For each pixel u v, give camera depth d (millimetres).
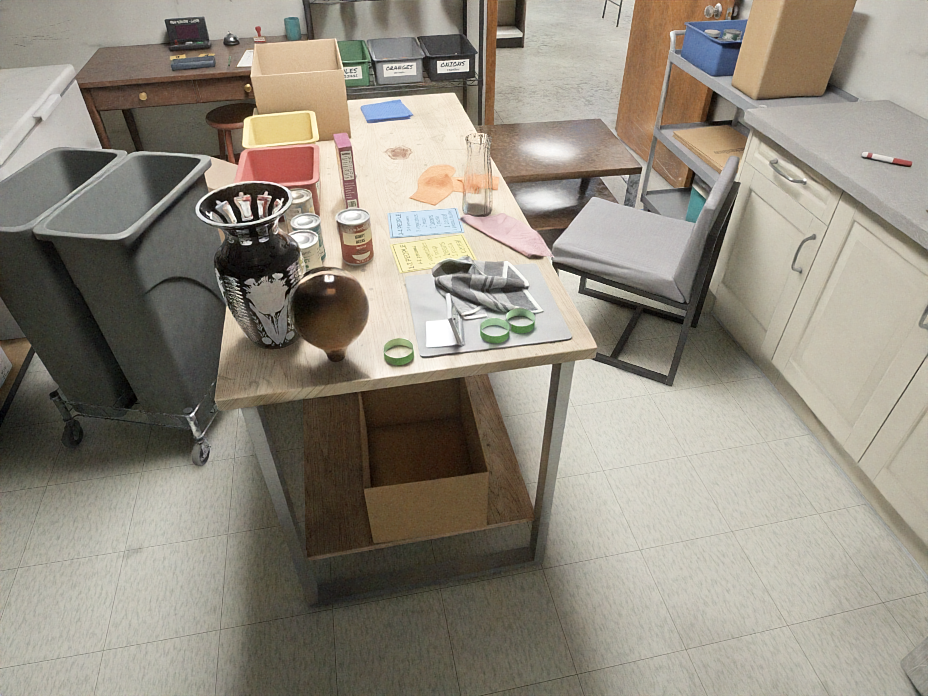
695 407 2322
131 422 2265
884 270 1733
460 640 1672
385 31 3523
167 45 3294
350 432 1967
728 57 2533
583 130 3179
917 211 1615
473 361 1233
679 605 1744
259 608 1738
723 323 2675
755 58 2331
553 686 1582
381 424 1976
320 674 1604
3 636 1670
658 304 2802
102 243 1567
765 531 1922
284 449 2171
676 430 2236
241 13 3319
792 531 1921
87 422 2265
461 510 1636
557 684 1586
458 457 1884
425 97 2355
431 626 1701
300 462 2128
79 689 1570
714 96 3306
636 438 2209
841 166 1818
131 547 1880
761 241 2250
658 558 1854
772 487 2047
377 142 2037
